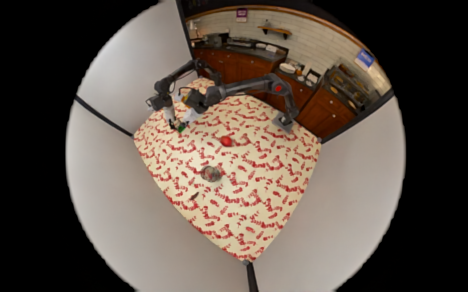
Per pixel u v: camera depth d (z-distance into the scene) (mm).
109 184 192
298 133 625
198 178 532
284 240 336
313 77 898
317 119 1057
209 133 631
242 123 654
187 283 119
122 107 441
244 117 672
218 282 172
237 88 318
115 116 420
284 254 263
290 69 911
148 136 645
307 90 927
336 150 396
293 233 327
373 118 171
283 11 371
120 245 85
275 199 484
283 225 429
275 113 686
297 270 155
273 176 529
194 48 1153
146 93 563
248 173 539
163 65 515
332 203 253
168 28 285
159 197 431
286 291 101
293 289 95
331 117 864
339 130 403
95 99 204
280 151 580
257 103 723
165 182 521
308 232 262
